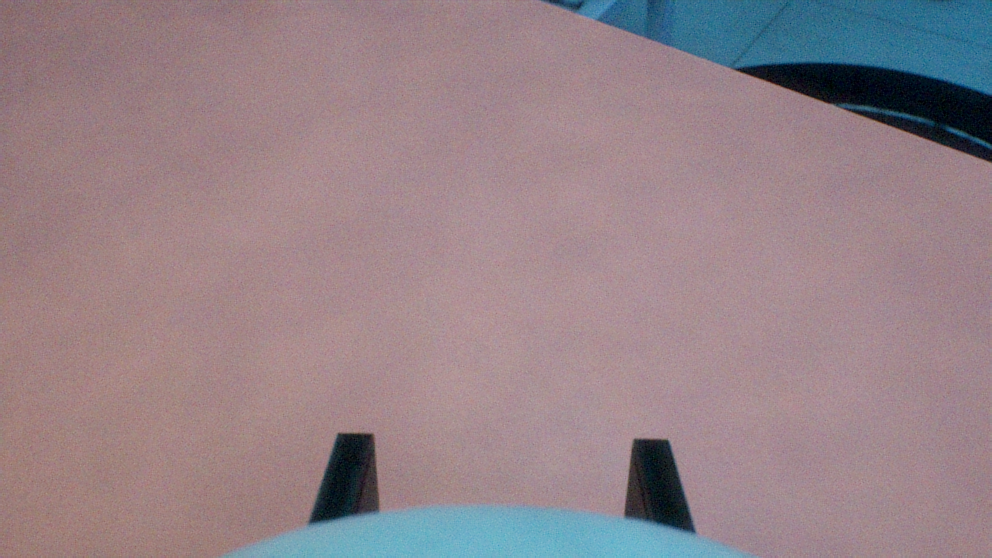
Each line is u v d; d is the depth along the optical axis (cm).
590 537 5.6
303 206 29.7
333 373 24.4
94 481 22.6
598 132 31.0
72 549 21.3
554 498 21.0
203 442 23.2
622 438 22.0
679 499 8.0
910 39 183.1
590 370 23.6
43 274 28.5
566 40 35.5
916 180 27.7
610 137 30.8
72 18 41.2
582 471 21.5
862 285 24.8
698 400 22.6
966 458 20.7
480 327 25.1
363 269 27.2
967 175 27.7
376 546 5.5
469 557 5.3
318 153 31.7
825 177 28.2
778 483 20.7
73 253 29.1
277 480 22.1
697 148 29.9
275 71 36.0
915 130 130.2
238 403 24.0
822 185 28.0
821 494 20.4
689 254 26.4
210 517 21.5
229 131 33.3
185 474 22.5
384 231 28.4
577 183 29.2
